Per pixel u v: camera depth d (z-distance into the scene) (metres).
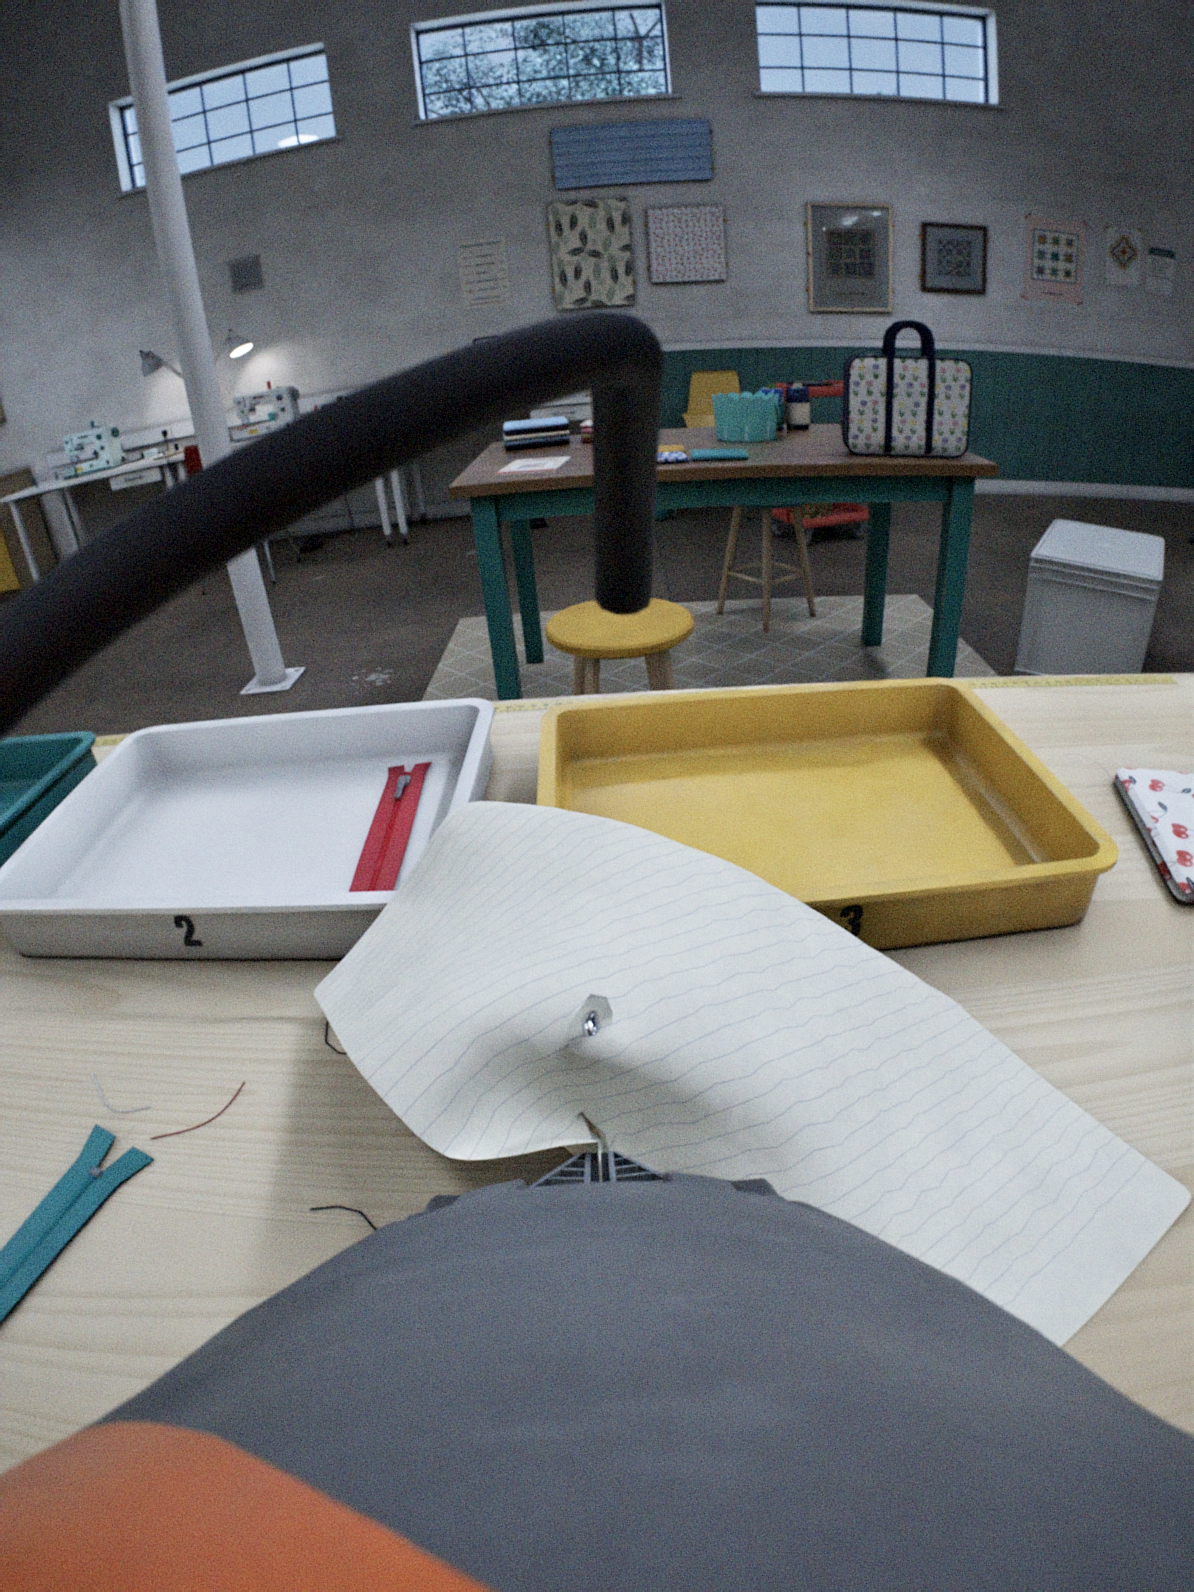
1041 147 3.587
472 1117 0.229
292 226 4.051
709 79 3.563
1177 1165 0.255
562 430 2.233
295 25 3.374
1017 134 3.564
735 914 0.293
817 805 0.484
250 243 4.097
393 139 3.784
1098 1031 0.318
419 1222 0.067
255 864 0.481
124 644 3.571
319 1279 0.055
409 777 0.545
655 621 1.678
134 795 0.561
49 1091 0.336
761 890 0.314
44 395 4.554
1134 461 4.582
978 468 1.718
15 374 4.460
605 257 4.137
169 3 3.230
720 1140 0.233
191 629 3.619
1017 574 3.334
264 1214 0.282
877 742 0.542
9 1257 0.258
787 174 3.842
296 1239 0.273
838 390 3.439
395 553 4.376
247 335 4.410
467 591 3.598
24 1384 0.216
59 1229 0.270
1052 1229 0.245
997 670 2.480
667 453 1.884
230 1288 0.255
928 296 4.167
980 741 0.487
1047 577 2.184
